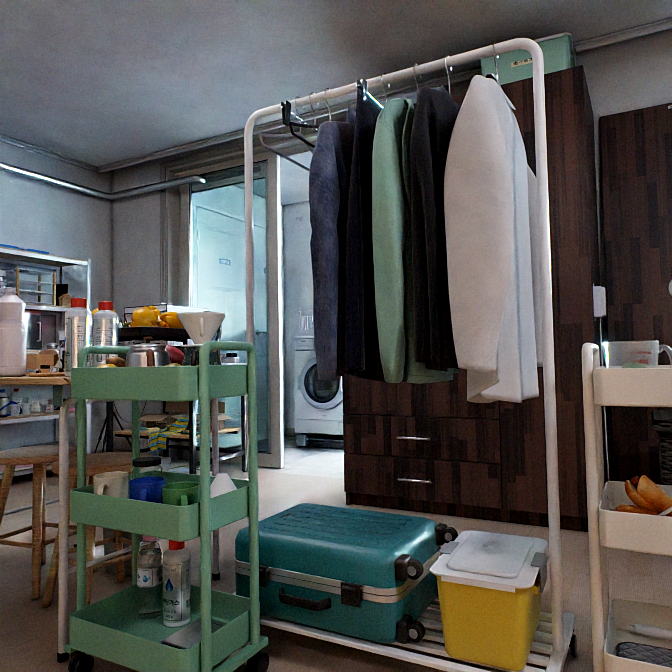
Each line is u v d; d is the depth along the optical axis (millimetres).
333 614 1353
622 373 1120
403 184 1308
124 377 1270
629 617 1361
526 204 1447
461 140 1175
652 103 2820
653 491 1198
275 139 3899
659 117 2785
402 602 1315
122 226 4612
